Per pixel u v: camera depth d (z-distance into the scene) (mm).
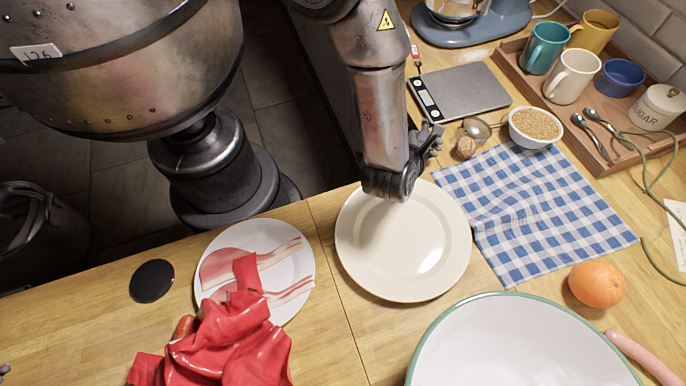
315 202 684
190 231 1109
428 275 591
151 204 1730
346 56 360
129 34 392
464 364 516
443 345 489
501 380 511
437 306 579
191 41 456
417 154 563
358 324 567
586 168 713
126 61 410
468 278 603
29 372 539
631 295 583
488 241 632
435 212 656
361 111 406
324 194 693
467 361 517
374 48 343
